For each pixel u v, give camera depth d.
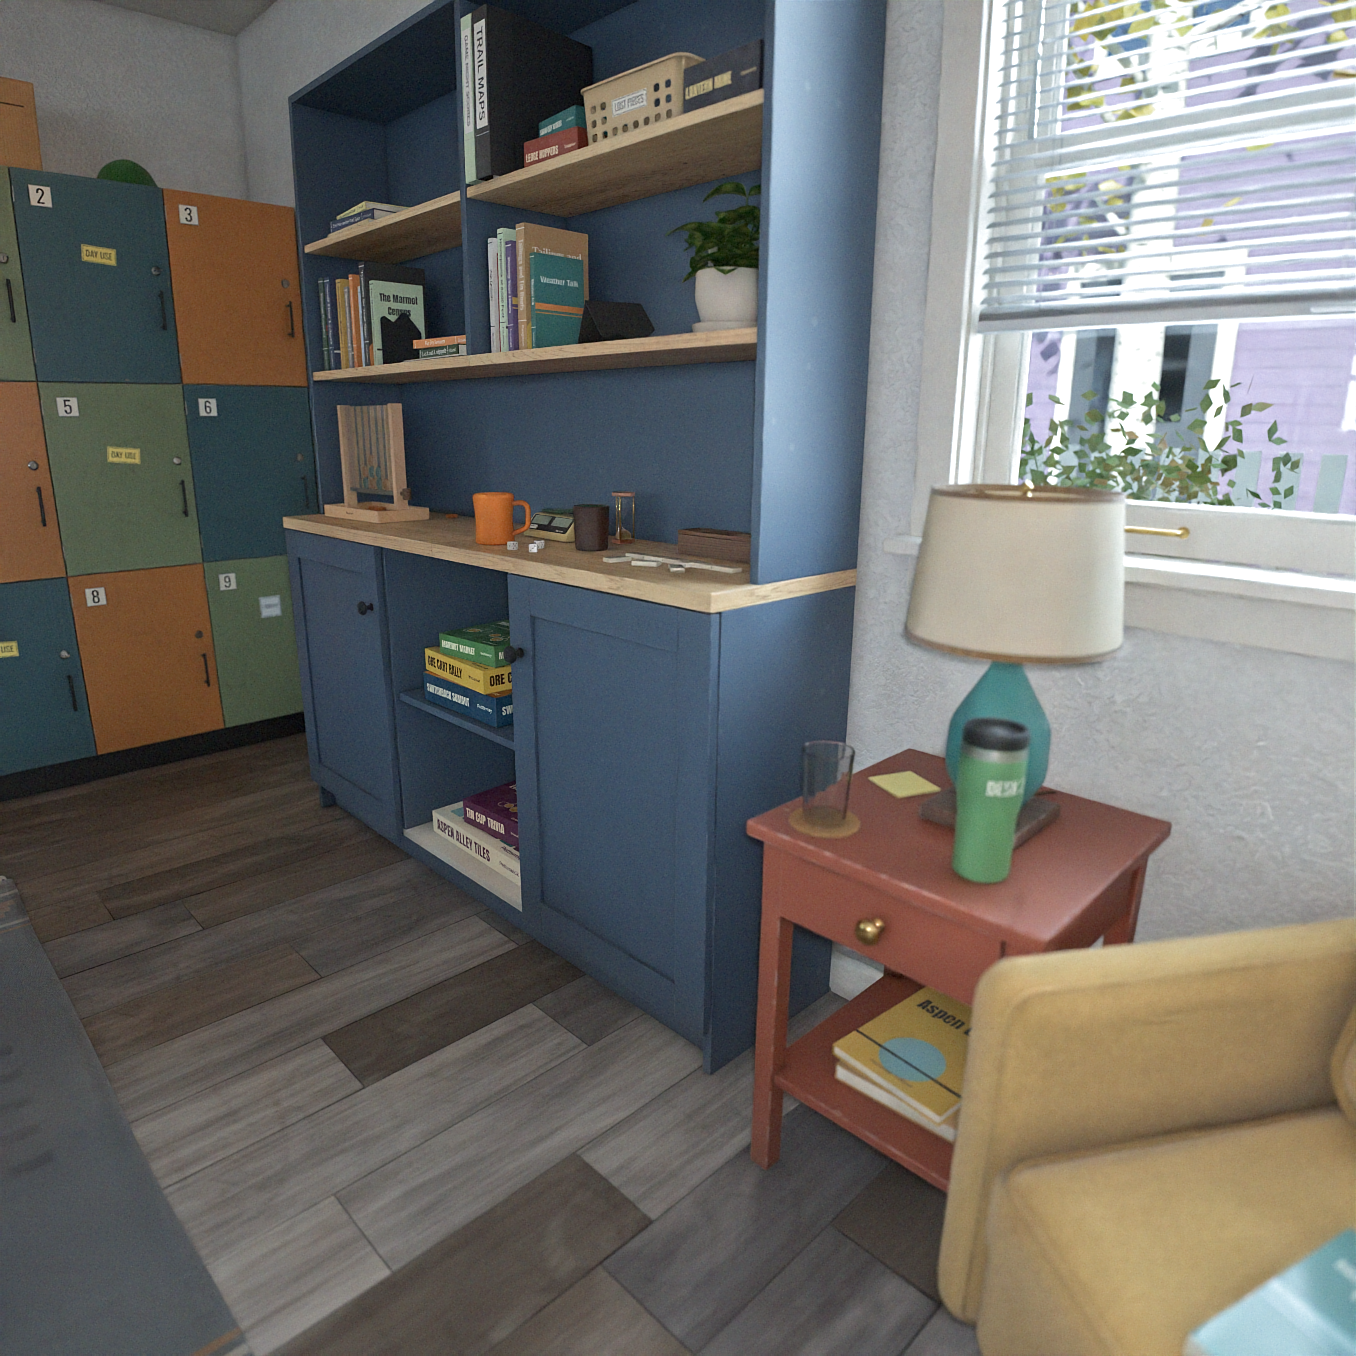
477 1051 1.602
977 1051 0.857
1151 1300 0.675
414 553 1.909
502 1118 1.443
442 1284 1.148
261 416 2.890
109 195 2.463
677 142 1.393
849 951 1.748
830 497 1.460
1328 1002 0.877
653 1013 1.699
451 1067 1.559
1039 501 0.996
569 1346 1.069
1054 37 1.272
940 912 1.011
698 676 1.356
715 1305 1.126
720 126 1.315
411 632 2.145
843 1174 1.336
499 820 2.045
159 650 2.811
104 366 2.546
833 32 1.249
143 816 2.548
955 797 1.235
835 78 1.271
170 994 1.741
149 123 2.854
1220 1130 0.869
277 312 2.858
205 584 2.882
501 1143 1.391
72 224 2.416
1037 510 0.998
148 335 2.610
